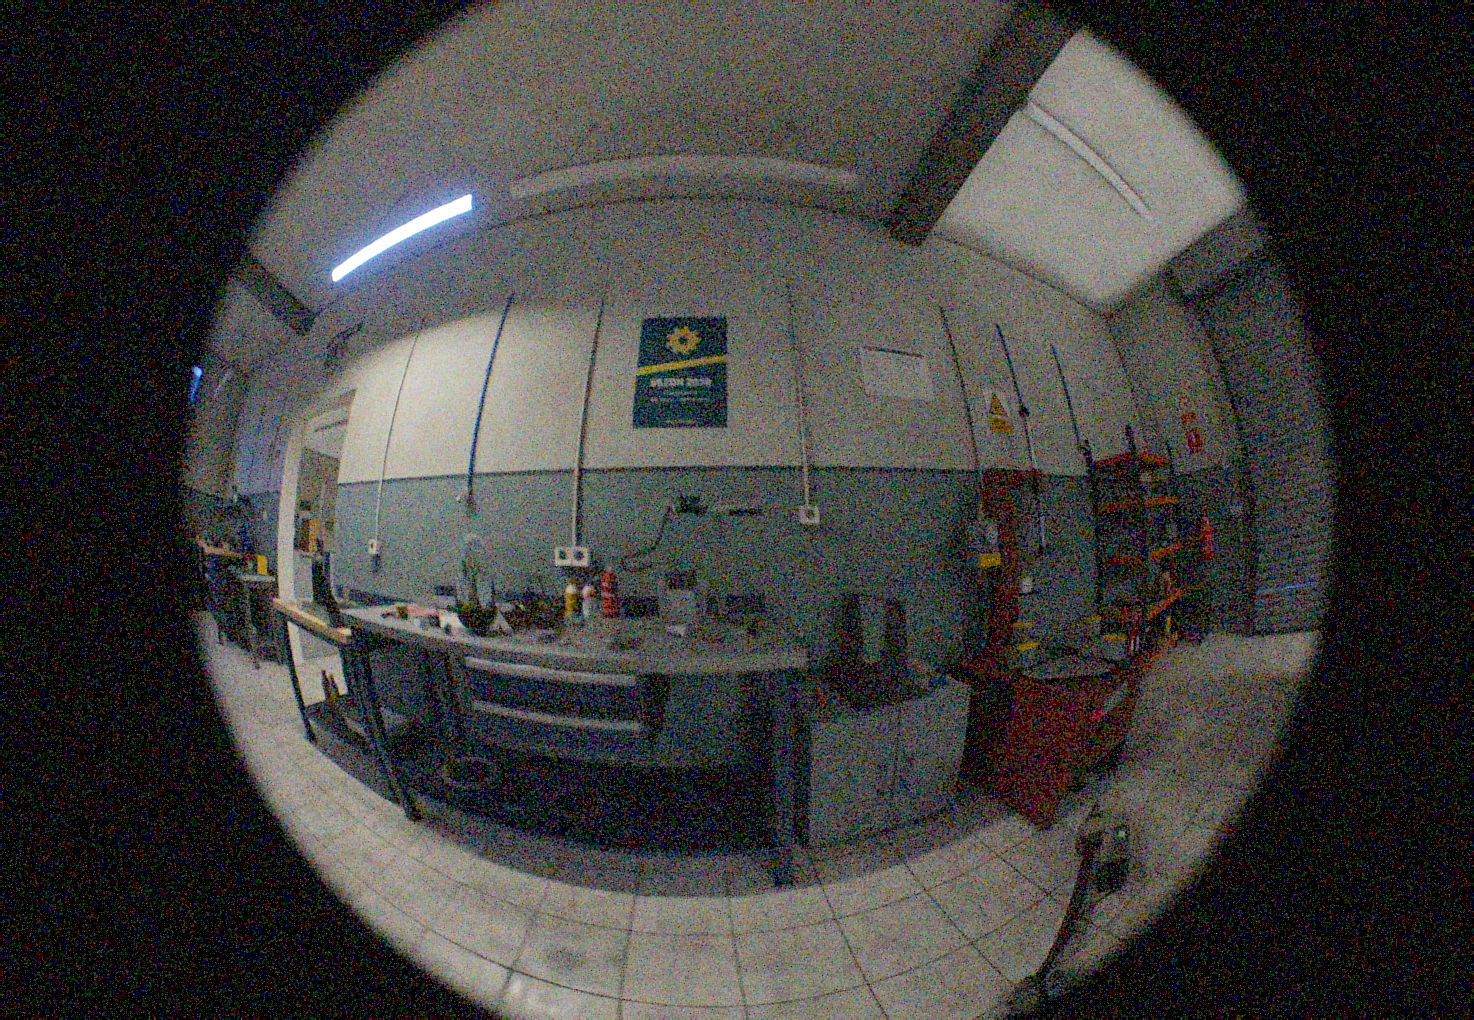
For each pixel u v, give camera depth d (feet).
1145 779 1.699
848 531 5.182
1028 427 5.487
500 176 3.856
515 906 1.246
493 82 1.514
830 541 5.123
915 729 3.201
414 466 4.319
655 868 2.511
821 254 5.964
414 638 2.177
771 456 5.187
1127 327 6.943
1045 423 6.205
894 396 5.631
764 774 3.994
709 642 3.076
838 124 3.939
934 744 3.199
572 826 2.463
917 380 5.760
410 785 1.911
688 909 1.901
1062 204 4.254
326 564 3.071
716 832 2.745
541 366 4.900
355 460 4.043
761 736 4.265
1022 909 1.025
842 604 5.012
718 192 5.753
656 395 5.076
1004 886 1.478
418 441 4.384
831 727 3.100
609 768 3.875
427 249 4.781
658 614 4.537
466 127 2.213
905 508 5.368
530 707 2.372
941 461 5.595
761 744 4.245
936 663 5.076
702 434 5.096
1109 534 6.177
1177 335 4.856
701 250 5.615
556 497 4.670
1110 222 3.937
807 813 2.976
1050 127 2.273
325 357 3.985
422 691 3.756
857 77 2.773
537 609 3.243
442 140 2.158
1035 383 6.345
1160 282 4.726
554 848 2.445
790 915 1.845
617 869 2.374
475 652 2.292
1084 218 4.310
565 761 3.828
